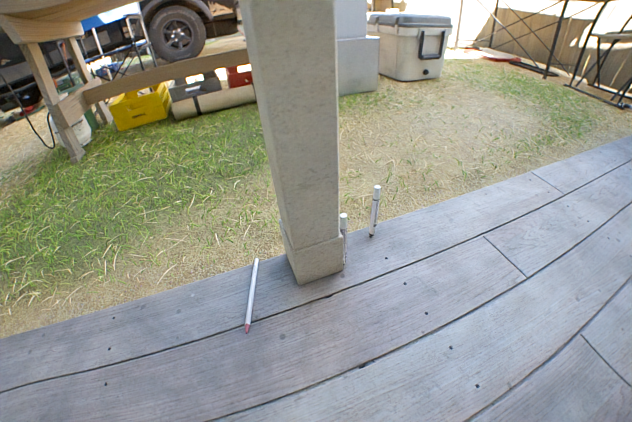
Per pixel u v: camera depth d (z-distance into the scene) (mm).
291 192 370
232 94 1364
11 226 777
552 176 734
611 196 640
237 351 426
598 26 1586
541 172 753
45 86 903
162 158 1032
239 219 700
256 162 922
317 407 354
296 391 375
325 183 382
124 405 355
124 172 978
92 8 976
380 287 501
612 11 1500
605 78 1679
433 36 1438
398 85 1567
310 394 369
